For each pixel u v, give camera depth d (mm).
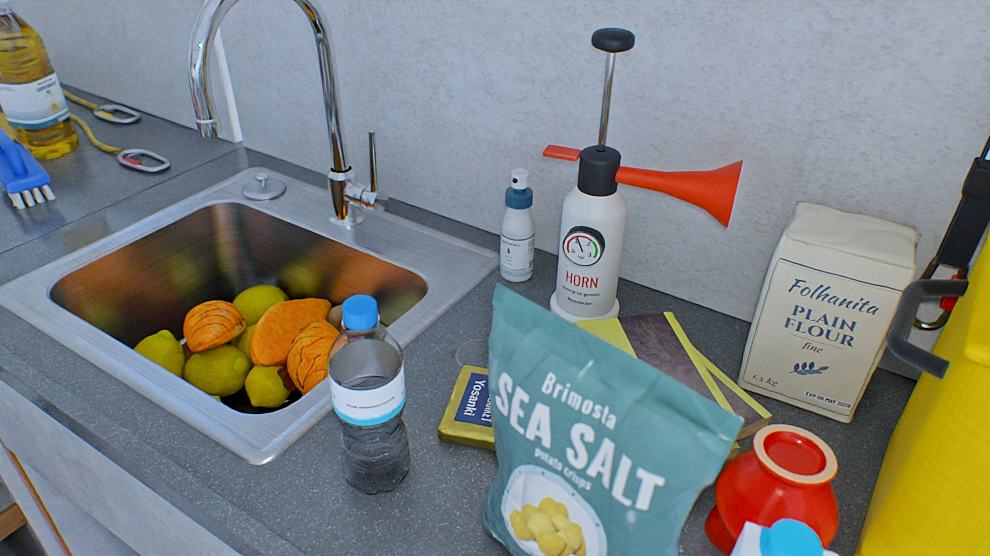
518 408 465
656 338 713
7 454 1028
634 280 908
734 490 551
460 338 815
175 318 1075
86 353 781
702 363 683
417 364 778
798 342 683
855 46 641
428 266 932
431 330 827
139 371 760
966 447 446
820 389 700
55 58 1452
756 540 446
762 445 538
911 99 637
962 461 451
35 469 969
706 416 390
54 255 949
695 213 813
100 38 1322
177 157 1201
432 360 783
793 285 657
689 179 710
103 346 793
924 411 510
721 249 817
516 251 878
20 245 968
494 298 480
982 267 483
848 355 665
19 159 1032
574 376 437
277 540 578
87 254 947
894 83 638
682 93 752
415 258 948
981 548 470
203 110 757
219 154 1212
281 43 1057
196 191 1102
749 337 716
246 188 1091
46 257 945
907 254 611
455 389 719
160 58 1247
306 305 1011
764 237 780
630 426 416
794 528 437
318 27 858
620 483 422
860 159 685
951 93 618
